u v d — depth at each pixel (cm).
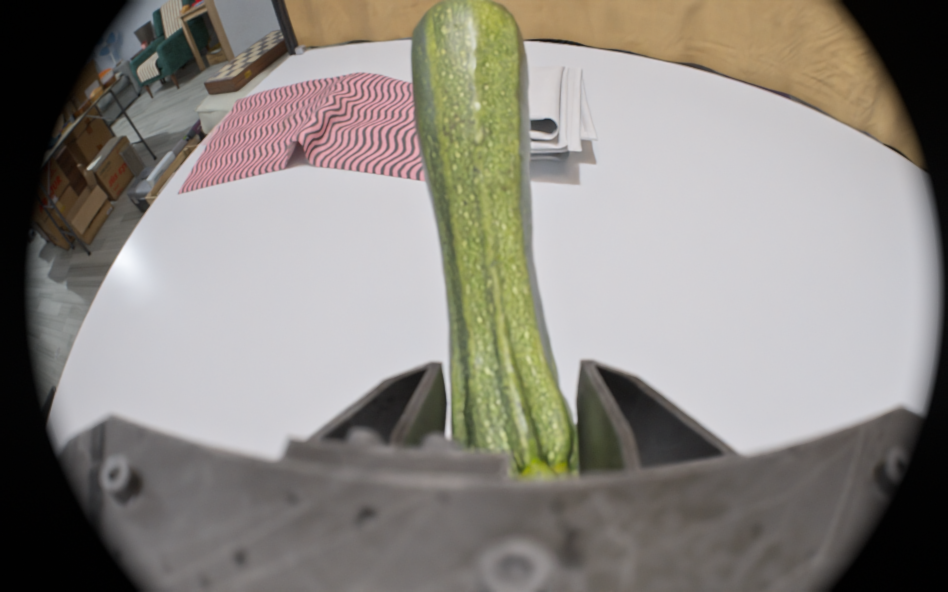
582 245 38.3
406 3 63.1
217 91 113.2
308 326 35.9
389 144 48.8
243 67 109.5
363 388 32.3
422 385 8.4
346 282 38.2
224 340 35.7
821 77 47.9
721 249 36.9
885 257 34.3
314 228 42.5
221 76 109.9
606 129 48.0
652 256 37.1
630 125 48.3
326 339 35.0
